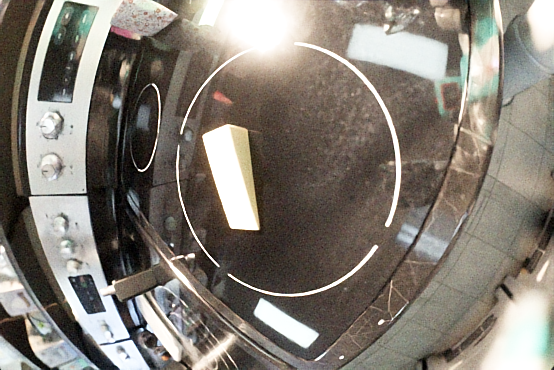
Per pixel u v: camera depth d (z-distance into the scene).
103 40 0.199
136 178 0.297
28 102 0.125
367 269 0.109
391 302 0.098
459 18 0.055
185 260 0.223
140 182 0.285
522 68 0.103
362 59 0.098
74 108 0.214
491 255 0.533
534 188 0.368
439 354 0.629
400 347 0.796
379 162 0.102
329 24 0.104
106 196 0.377
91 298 0.347
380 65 0.093
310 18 0.111
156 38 0.249
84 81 0.209
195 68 0.182
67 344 0.375
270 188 0.143
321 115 0.117
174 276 0.249
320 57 0.112
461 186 0.074
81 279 0.316
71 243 0.280
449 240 0.079
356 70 0.101
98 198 0.357
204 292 0.207
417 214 0.091
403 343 0.789
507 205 0.486
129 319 0.530
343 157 0.113
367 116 0.102
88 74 0.209
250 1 0.136
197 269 0.210
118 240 0.436
